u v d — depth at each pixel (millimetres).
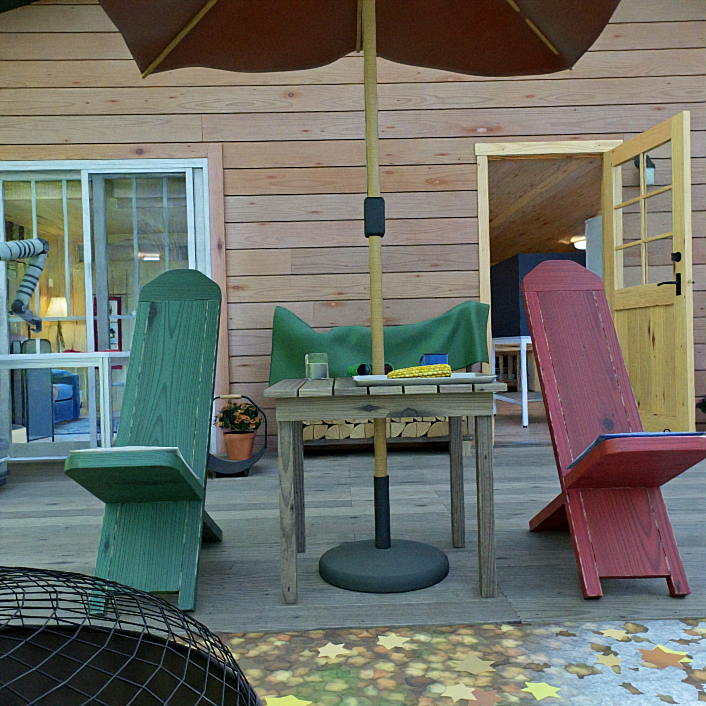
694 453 1729
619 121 4811
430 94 4780
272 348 4351
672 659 1548
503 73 3079
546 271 2446
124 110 4737
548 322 2332
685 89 4818
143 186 4934
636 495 2015
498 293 6395
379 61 4771
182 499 1980
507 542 2450
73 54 4726
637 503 2002
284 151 4763
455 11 2803
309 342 4254
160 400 2171
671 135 4073
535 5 2700
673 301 4089
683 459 1774
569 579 2058
